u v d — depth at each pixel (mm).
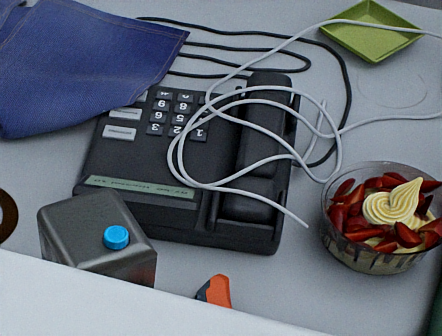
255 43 1000
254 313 788
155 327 395
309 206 859
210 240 814
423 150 902
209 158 859
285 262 820
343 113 934
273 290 802
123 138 872
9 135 889
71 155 901
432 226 774
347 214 798
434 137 913
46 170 890
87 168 854
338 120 928
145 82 918
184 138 864
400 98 947
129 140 873
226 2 1044
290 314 787
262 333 392
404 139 911
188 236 815
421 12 1033
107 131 876
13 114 884
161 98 905
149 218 804
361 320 782
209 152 864
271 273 813
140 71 962
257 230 788
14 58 950
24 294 406
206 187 807
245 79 965
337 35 1000
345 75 962
